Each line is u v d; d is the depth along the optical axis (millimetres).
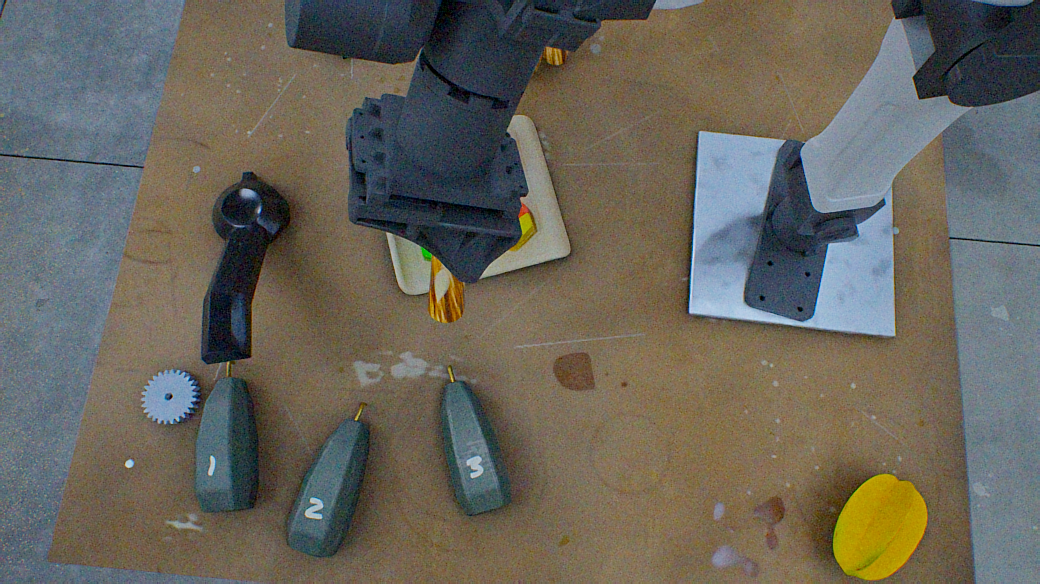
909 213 733
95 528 646
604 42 783
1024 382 1490
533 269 714
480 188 365
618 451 668
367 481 659
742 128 757
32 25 1697
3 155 1618
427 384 683
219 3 792
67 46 1683
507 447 668
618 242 722
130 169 1602
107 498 653
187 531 646
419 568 640
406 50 290
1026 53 317
